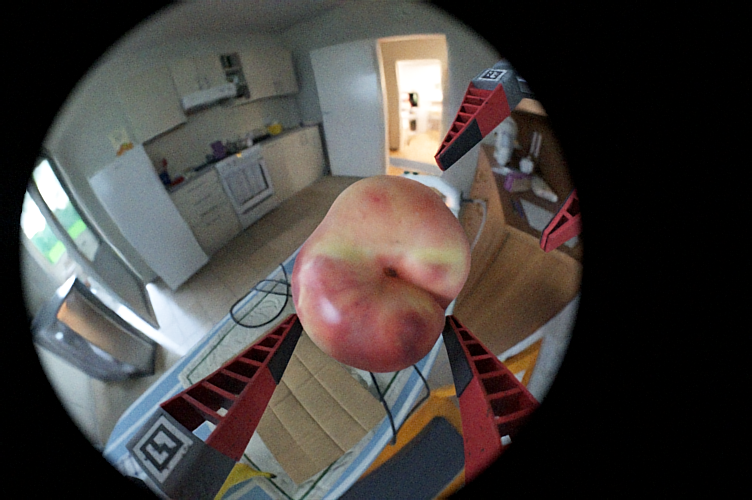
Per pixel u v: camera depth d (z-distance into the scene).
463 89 1.044
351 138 2.347
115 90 0.851
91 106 0.737
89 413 0.648
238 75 1.626
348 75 1.690
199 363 0.294
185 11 0.565
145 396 0.242
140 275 1.863
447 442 0.377
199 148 1.903
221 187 1.817
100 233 1.308
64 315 0.508
